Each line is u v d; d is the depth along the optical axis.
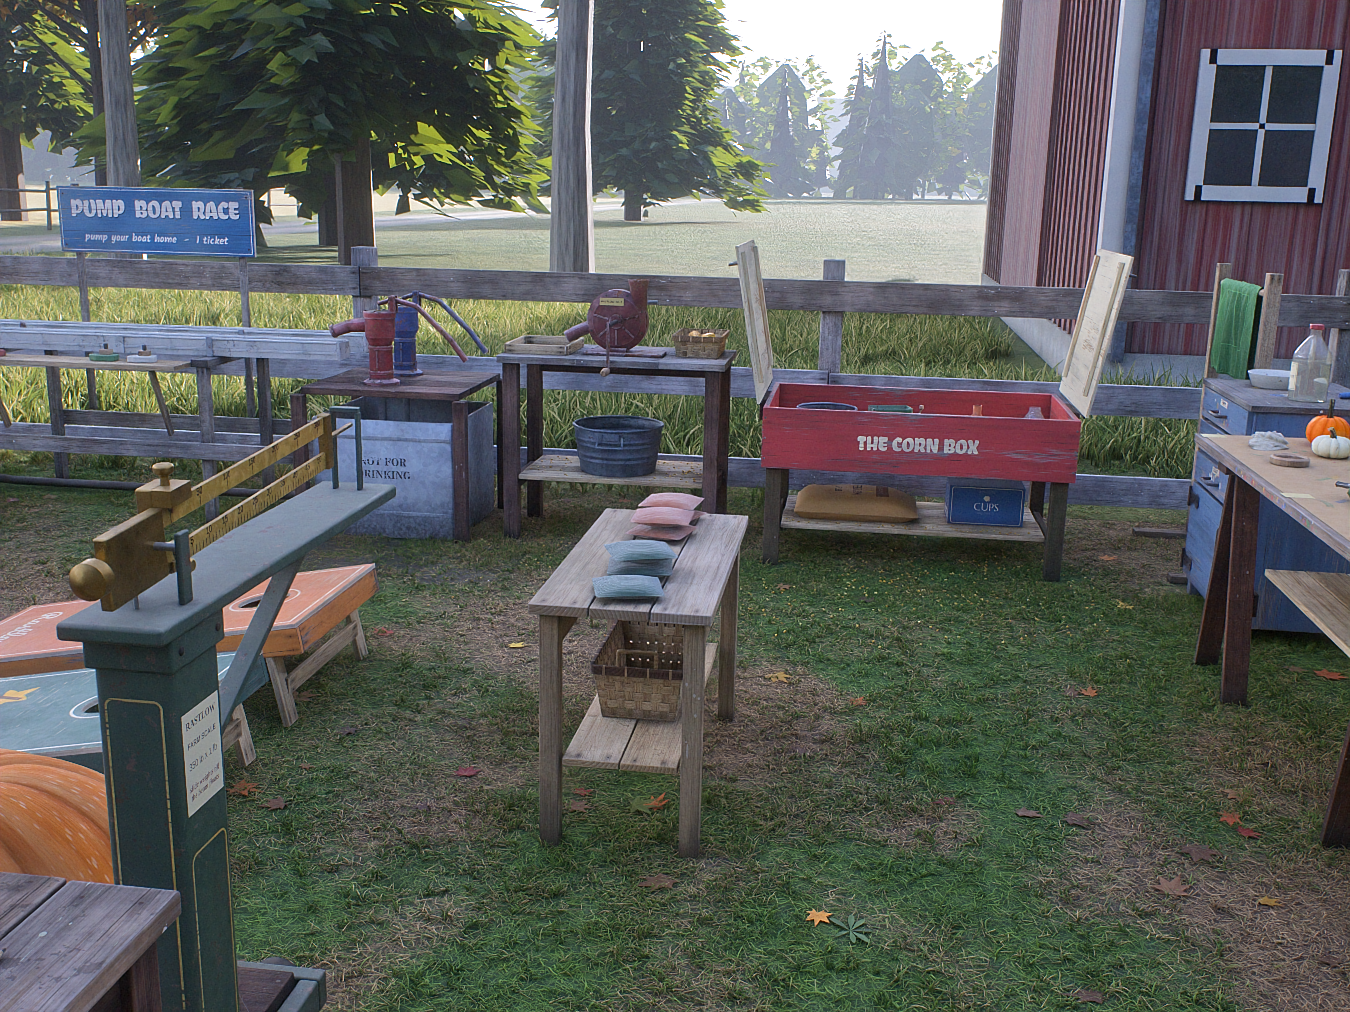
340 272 6.386
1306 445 4.043
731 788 3.320
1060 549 5.137
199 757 1.617
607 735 3.098
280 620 3.622
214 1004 1.694
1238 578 3.935
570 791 3.294
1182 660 4.287
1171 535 5.855
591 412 8.145
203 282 6.497
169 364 5.446
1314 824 3.201
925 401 5.729
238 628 3.610
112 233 6.108
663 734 3.111
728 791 3.313
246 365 6.184
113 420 6.311
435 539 5.572
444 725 3.680
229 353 5.606
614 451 5.500
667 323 12.870
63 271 6.588
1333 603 3.804
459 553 5.330
